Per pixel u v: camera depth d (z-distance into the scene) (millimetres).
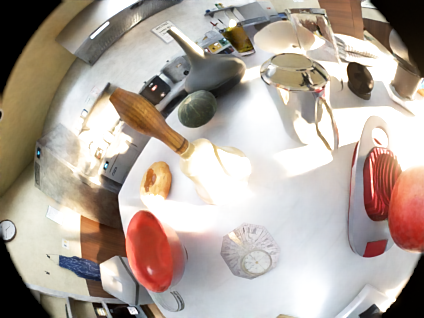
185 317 88
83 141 1227
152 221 169
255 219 135
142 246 165
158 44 1193
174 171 242
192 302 107
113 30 467
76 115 951
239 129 201
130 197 311
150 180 239
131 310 329
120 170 1363
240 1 918
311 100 73
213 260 134
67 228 594
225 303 91
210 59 204
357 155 69
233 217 149
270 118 178
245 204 149
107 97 1231
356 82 69
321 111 81
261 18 1051
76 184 839
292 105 89
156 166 246
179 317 90
